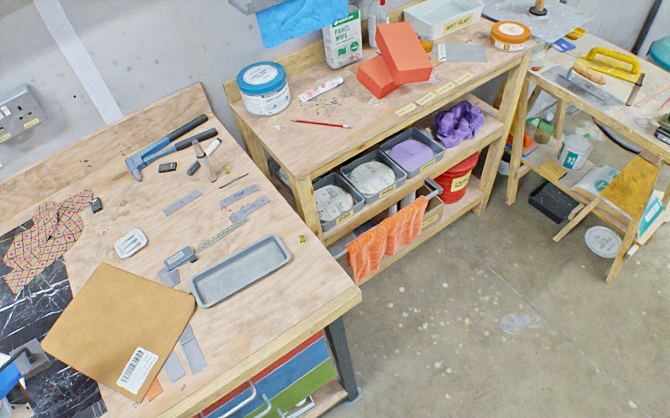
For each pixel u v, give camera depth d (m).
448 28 1.292
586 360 1.464
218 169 1.006
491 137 1.500
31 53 0.801
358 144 1.036
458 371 1.498
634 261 1.699
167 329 0.739
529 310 1.618
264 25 0.887
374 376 1.517
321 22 0.960
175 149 1.054
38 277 0.844
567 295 1.639
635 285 1.628
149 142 1.097
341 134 1.046
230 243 0.858
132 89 0.995
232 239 0.864
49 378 0.695
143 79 0.996
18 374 0.501
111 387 0.677
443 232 1.899
